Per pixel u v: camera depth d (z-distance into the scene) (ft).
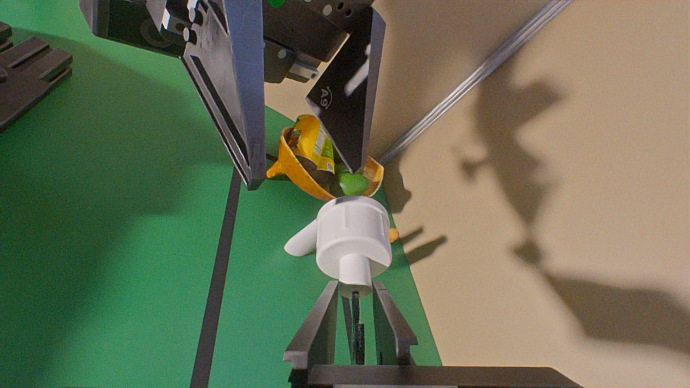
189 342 0.957
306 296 1.425
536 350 1.501
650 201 1.337
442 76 2.405
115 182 1.105
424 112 2.704
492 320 1.724
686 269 1.183
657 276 1.241
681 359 1.118
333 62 0.539
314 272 1.566
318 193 1.674
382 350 0.253
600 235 1.444
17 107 0.897
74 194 0.982
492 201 1.978
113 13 0.424
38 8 1.340
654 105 1.441
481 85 2.403
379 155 3.105
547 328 1.494
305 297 1.417
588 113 1.673
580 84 1.763
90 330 0.807
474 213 2.060
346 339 1.439
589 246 1.465
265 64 0.459
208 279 1.131
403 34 2.048
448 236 2.173
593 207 1.506
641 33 1.590
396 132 2.859
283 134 1.505
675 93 1.392
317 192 1.664
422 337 1.906
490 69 2.338
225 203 1.421
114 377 0.784
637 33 1.606
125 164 1.177
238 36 0.270
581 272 1.457
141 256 1.012
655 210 1.314
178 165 1.360
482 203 2.034
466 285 1.929
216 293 1.119
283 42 0.450
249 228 1.432
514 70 2.187
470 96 2.462
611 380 1.250
